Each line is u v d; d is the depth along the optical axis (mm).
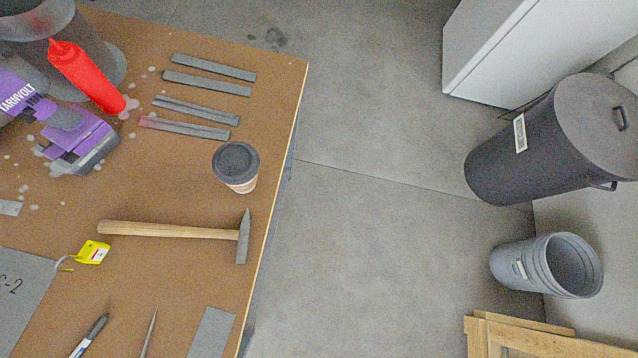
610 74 1417
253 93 692
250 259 555
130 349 478
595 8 1241
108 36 695
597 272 1249
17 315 473
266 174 622
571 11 1271
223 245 557
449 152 1790
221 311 515
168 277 525
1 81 382
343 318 1364
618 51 1425
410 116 1849
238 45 739
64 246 520
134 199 566
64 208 543
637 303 1135
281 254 1431
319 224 1512
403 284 1459
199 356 487
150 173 589
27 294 485
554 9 1277
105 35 695
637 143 1092
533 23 1354
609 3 1212
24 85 399
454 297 1471
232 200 592
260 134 655
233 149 499
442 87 1909
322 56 1931
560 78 1619
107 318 482
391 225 1565
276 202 1319
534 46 1464
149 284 516
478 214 1661
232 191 598
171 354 483
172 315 504
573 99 1146
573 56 1475
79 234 530
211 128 639
